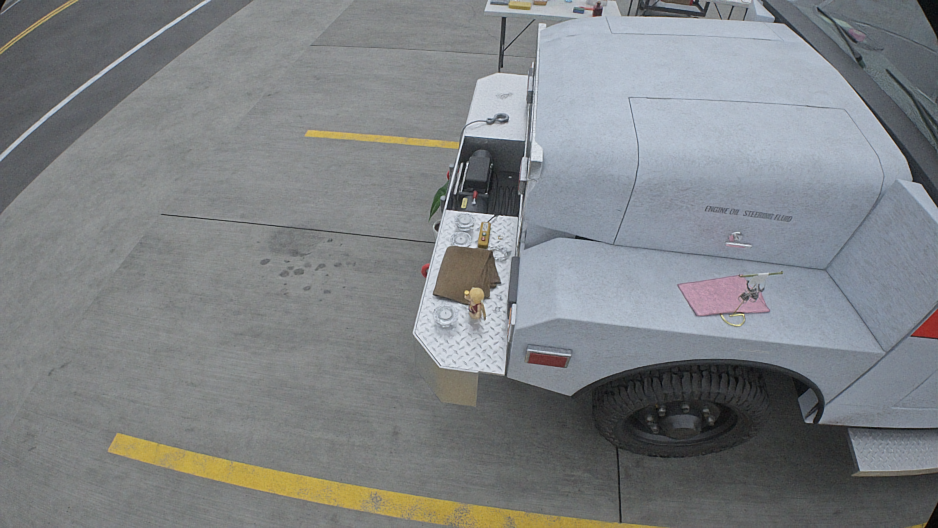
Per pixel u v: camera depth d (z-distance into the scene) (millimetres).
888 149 1256
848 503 1843
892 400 1438
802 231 1371
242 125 3925
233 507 1867
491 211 2336
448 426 2137
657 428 1875
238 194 3278
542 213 1556
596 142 1389
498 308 1660
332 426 2130
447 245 1875
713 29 1919
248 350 2400
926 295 1092
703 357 1387
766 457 2017
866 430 1662
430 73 4587
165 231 3015
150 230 3022
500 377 2311
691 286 1419
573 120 1483
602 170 1373
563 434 2114
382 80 4480
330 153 3624
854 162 1240
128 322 2504
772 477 1953
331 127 3887
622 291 1408
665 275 1454
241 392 2236
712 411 1751
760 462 2003
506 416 2173
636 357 1436
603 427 1849
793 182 1267
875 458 1579
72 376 2254
